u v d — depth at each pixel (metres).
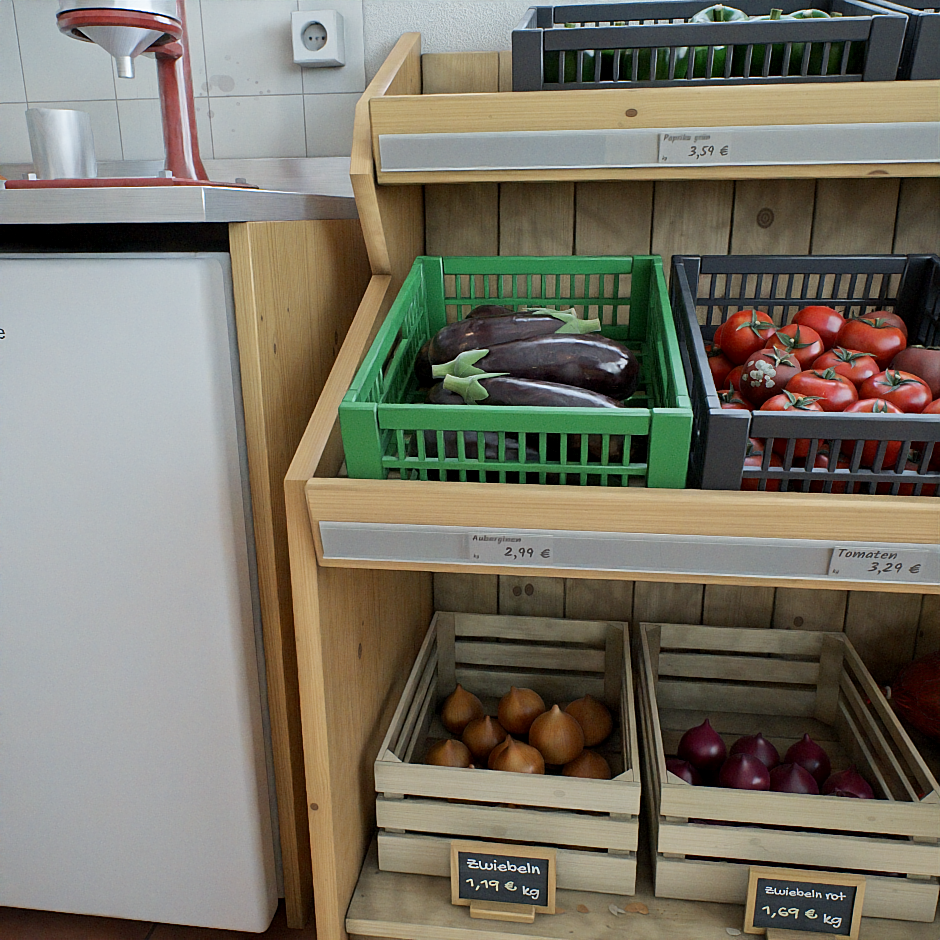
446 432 0.777
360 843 1.026
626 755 1.092
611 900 0.979
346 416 0.743
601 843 0.966
